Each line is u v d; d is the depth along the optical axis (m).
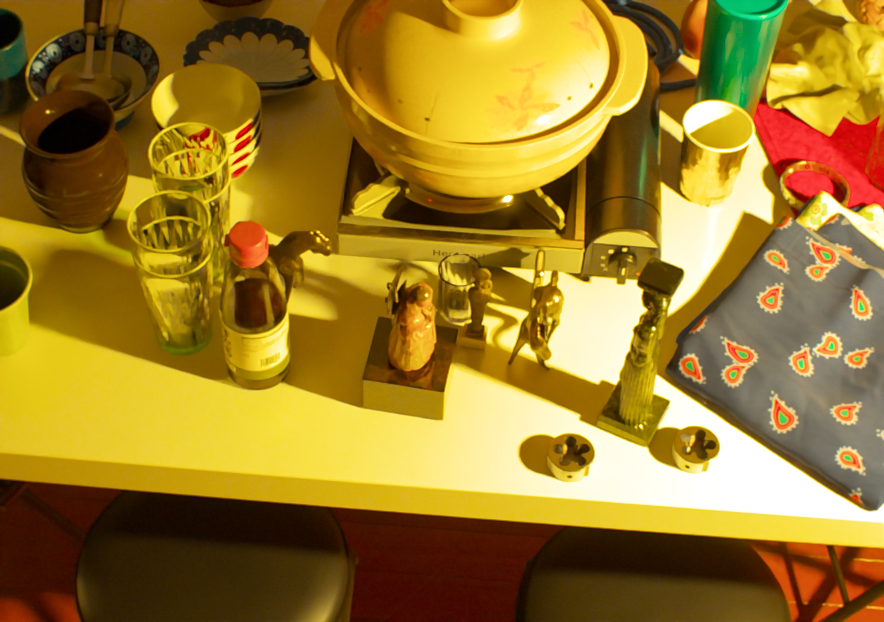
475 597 2.280
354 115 1.643
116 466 1.573
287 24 1.970
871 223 1.770
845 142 1.868
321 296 1.703
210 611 1.747
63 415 1.597
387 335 1.611
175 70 1.913
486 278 1.592
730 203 1.806
